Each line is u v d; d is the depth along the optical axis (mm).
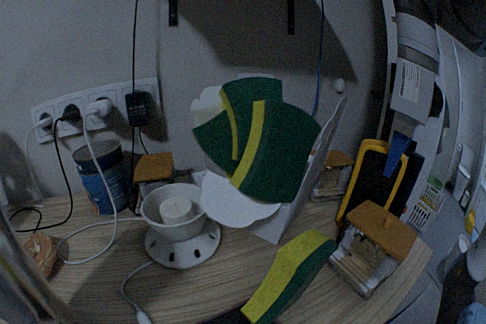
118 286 171
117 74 286
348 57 424
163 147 381
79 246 212
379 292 146
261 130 153
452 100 845
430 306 129
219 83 360
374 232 154
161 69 311
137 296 164
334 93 463
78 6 182
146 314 144
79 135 305
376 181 200
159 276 192
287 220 198
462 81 748
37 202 285
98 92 280
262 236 248
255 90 186
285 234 254
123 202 290
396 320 173
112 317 133
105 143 283
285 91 414
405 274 152
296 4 318
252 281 190
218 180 220
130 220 276
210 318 144
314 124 166
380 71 488
